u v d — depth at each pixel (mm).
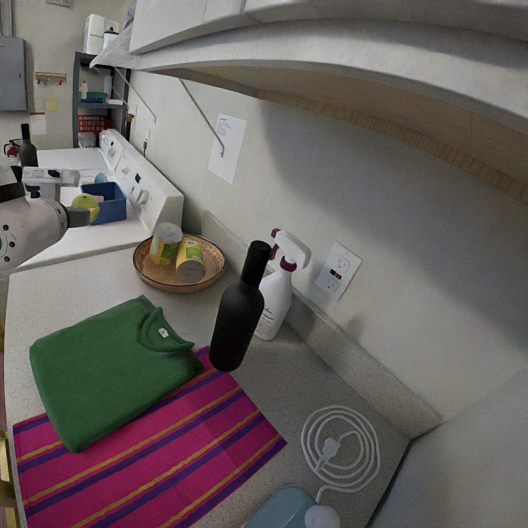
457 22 54
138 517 200
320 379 486
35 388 276
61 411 259
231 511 242
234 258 706
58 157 1090
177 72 374
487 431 225
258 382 444
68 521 163
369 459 348
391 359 424
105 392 318
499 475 154
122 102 1452
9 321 339
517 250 242
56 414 252
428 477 255
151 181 765
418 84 79
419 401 373
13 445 199
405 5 59
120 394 324
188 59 195
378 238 404
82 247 586
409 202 349
